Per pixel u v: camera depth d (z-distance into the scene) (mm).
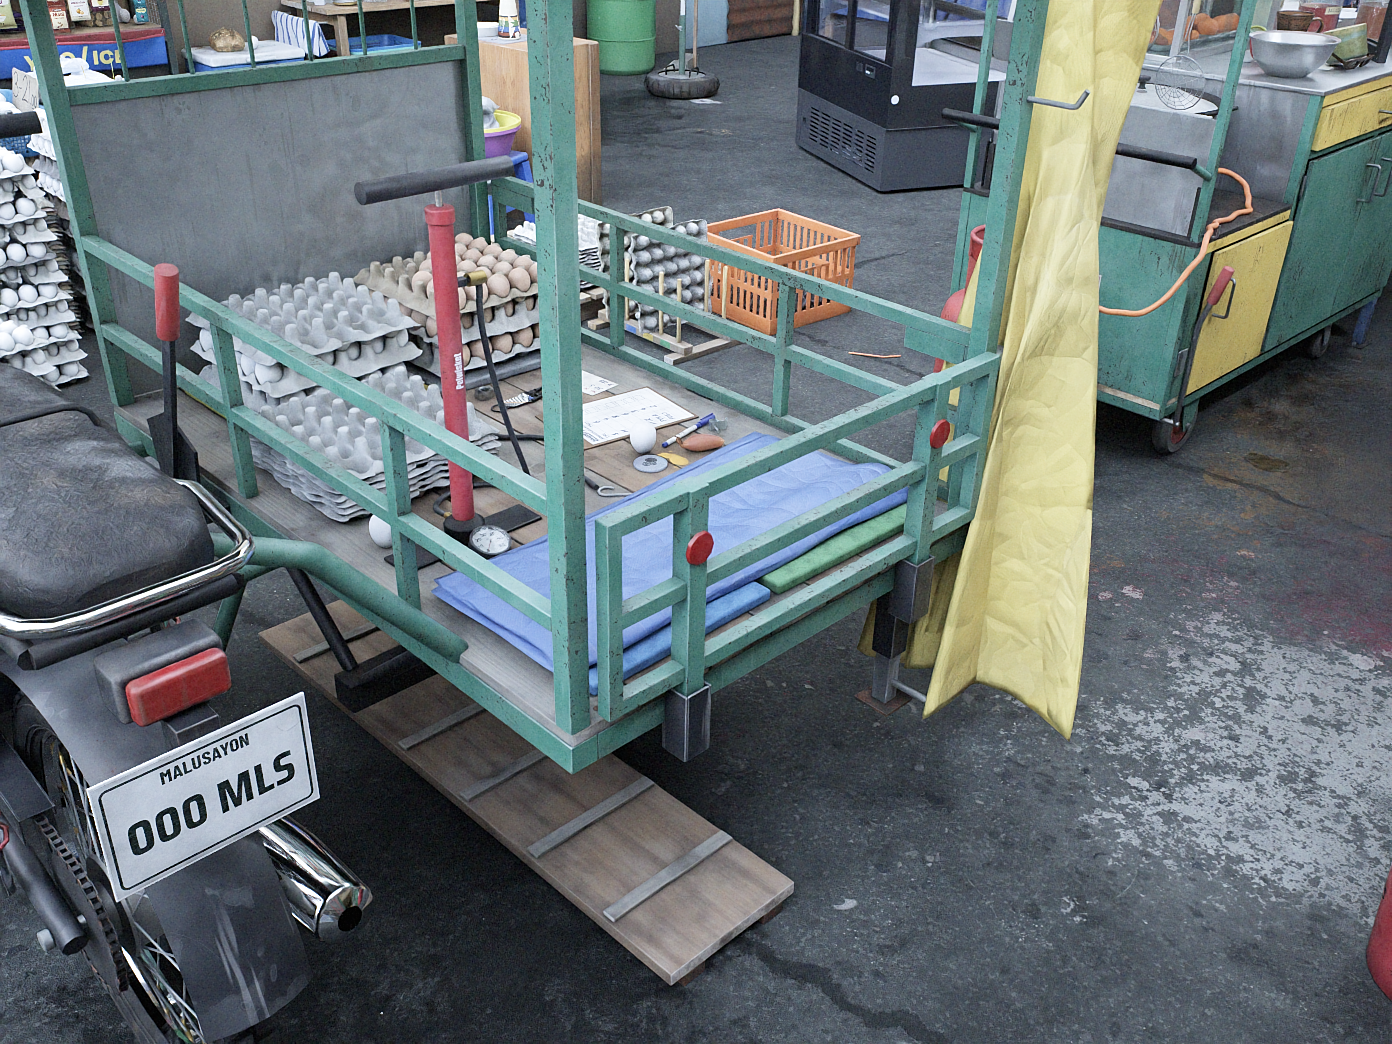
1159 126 2846
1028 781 2176
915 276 4472
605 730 1539
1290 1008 1784
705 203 5211
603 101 6867
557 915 1892
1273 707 2373
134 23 5785
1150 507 3036
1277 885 1984
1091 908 1931
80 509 1171
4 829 1475
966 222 3243
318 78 2314
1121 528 2944
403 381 2152
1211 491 3114
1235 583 2748
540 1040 1705
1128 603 2668
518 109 4733
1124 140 2913
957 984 1801
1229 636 2572
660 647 1628
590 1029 1721
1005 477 1988
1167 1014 1768
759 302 4027
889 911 1914
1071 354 1888
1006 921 1904
